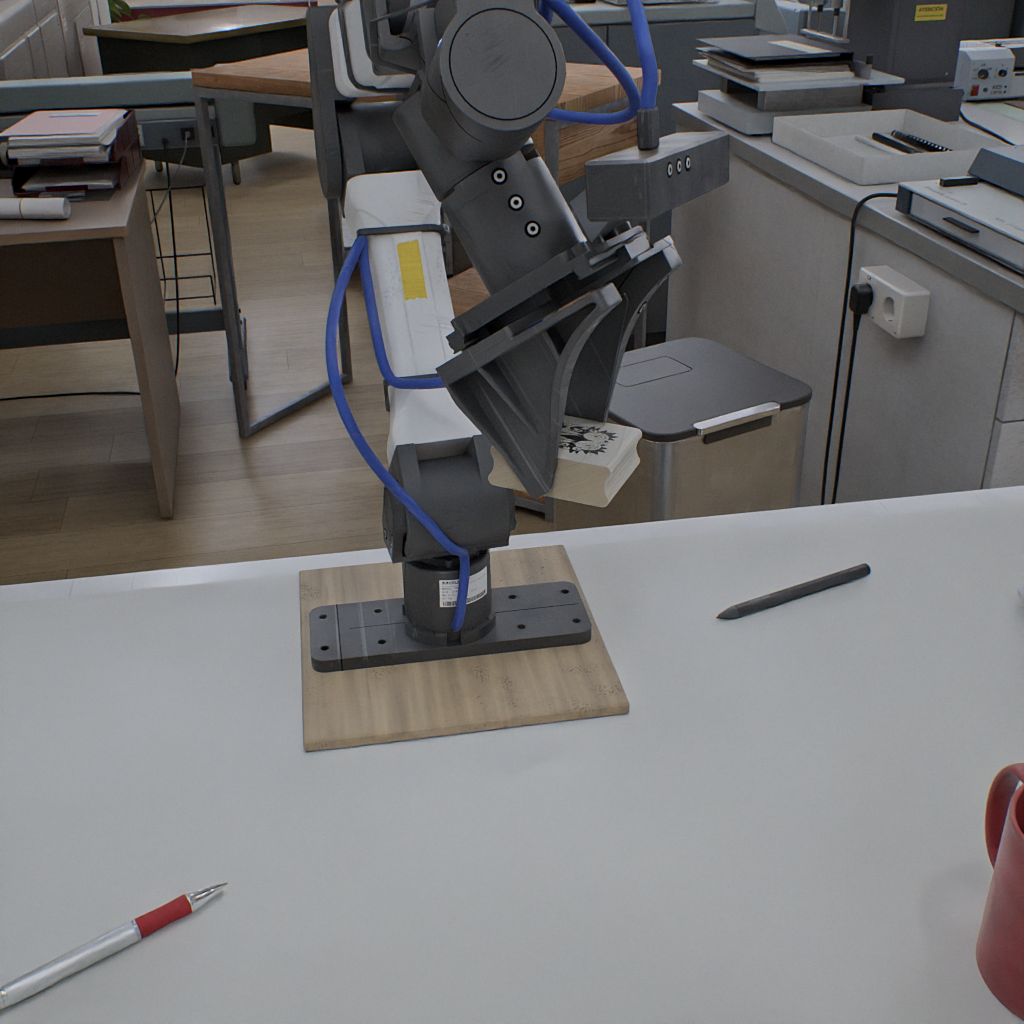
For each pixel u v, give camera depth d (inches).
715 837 27.20
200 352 157.86
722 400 67.45
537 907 25.48
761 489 69.13
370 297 30.93
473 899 25.71
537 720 30.76
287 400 143.02
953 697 31.55
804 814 27.80
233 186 240.54
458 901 25.67
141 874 26.54
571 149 102.99
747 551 38.41
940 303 72.52
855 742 30.02
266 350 158.04
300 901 25.75
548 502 114.41
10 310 130.24
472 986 23.71
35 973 23.67
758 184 97.05
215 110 129.19
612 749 29.97
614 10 133.50
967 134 90.41
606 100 103.28
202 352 157.85
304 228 211.36
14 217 104.72
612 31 134.54
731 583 36.73
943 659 33.05
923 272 74.02
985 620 34.69
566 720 30.94
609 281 25.29
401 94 33.10
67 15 223.37
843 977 23.73
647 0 135.58
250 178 246.50
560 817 27.87
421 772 29.35
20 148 110.47
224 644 34.37
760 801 28.21
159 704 31.95
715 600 35.91
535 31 20.53
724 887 25.87
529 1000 23.40
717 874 26.21
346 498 120.48
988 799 25.39
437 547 30.62
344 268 29.99
